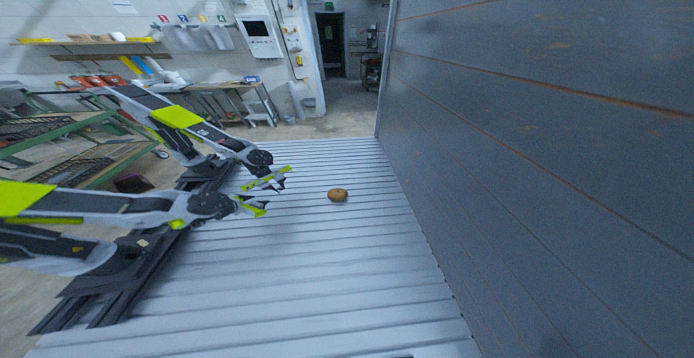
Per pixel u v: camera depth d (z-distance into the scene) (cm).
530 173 21.3
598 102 15.1
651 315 13.6
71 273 36.1
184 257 49.5
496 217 26.9
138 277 41.8
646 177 13.1
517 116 22.0
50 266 32.5
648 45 12.4
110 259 39.4
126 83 237.8
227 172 77.9
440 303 40.6
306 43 229.7
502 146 24.5
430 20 38.0
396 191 69.6
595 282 16.6
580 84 16.0
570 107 16.9
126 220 27.2
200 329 37.4
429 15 38.2
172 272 46.3
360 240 53.2
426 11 39.1
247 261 48.5
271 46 216.4
